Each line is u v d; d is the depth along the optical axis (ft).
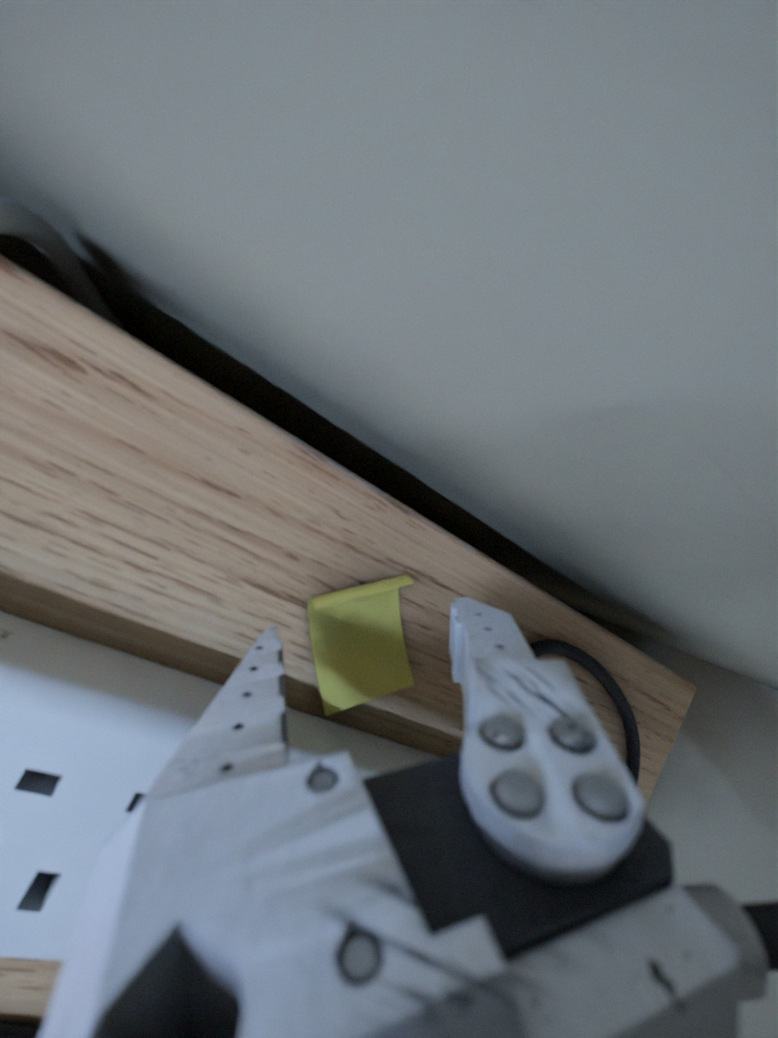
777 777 0.750
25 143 0.291
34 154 0.299
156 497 0.391
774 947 0.172
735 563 0.346
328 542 0.461
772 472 0.215
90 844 0.308
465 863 0.169
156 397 0.384
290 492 0.440
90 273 0.521
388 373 0.346
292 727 0.408
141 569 0.392
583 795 0.168
